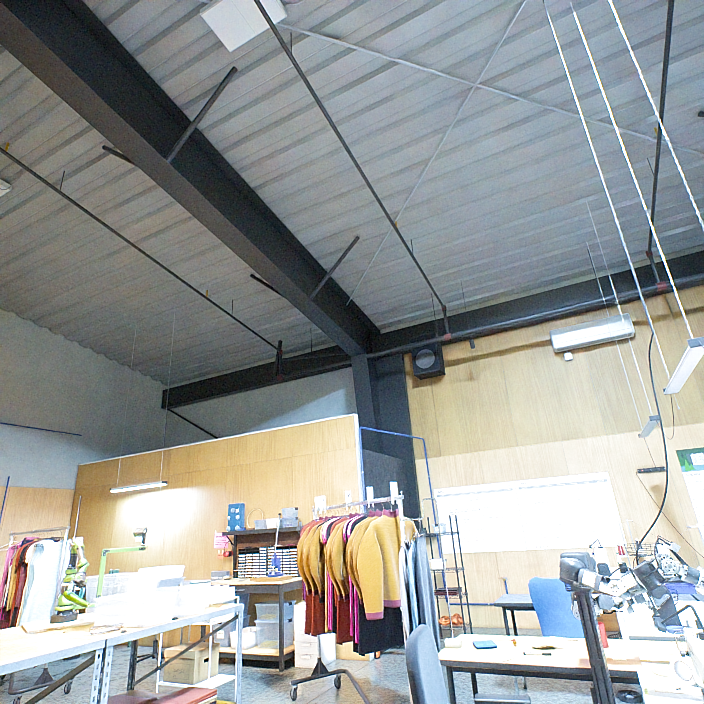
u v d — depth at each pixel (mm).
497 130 5014
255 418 9513
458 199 5839
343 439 6197
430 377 7895
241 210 5620
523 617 6288
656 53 4268
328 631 3901
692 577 1708
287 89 4570
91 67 3998
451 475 7306
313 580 4190
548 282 7387
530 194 5767
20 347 8189
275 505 6383
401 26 4064
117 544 7563
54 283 7405
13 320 8183
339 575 3748
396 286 7526
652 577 1774
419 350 7819
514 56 4291
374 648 3536
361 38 4193
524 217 6177
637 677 2038
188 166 4891
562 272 7223
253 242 5704
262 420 9412
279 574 5581
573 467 6548
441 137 5049
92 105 3887
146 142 4205
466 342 7856
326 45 4204
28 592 4833
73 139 5088
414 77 4508
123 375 9971
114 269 7158
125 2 3938
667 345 6459
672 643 2423
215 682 4079
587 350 6925
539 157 5332
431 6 3938
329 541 3926
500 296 7732
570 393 6856
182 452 7503
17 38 3420
